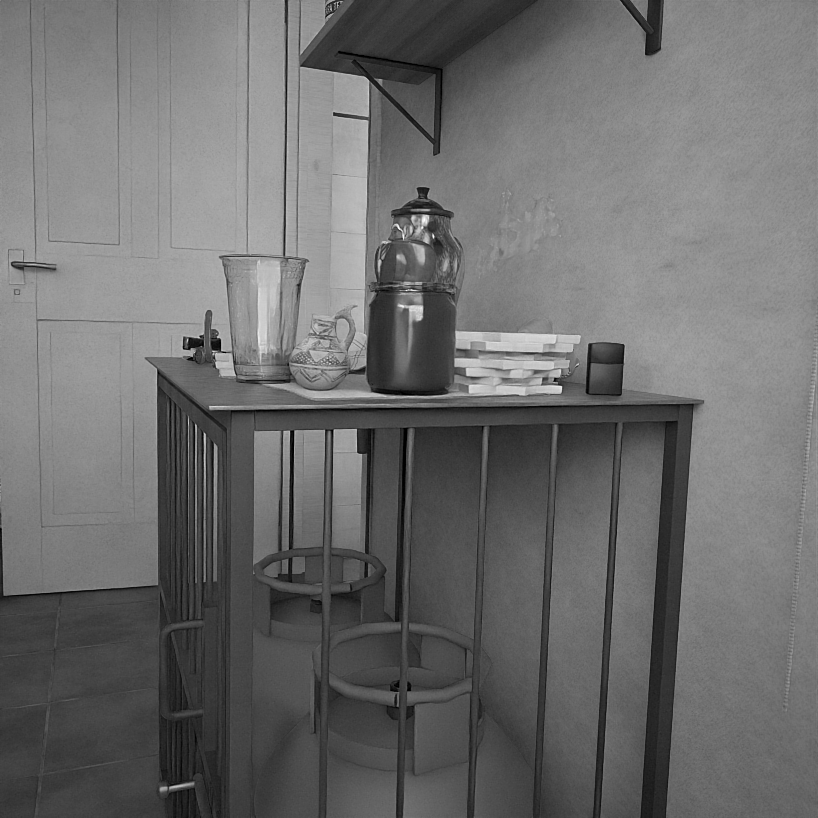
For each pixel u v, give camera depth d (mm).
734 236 775
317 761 897
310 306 2624
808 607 700
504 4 1120
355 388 817
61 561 2425
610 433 965
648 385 898
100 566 2462
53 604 2350
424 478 1511
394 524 1666
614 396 824
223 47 2408
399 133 1610
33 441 2364
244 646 669
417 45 1293
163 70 2369
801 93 700
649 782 872
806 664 703
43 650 2025
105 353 2402
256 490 2582
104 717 1694
